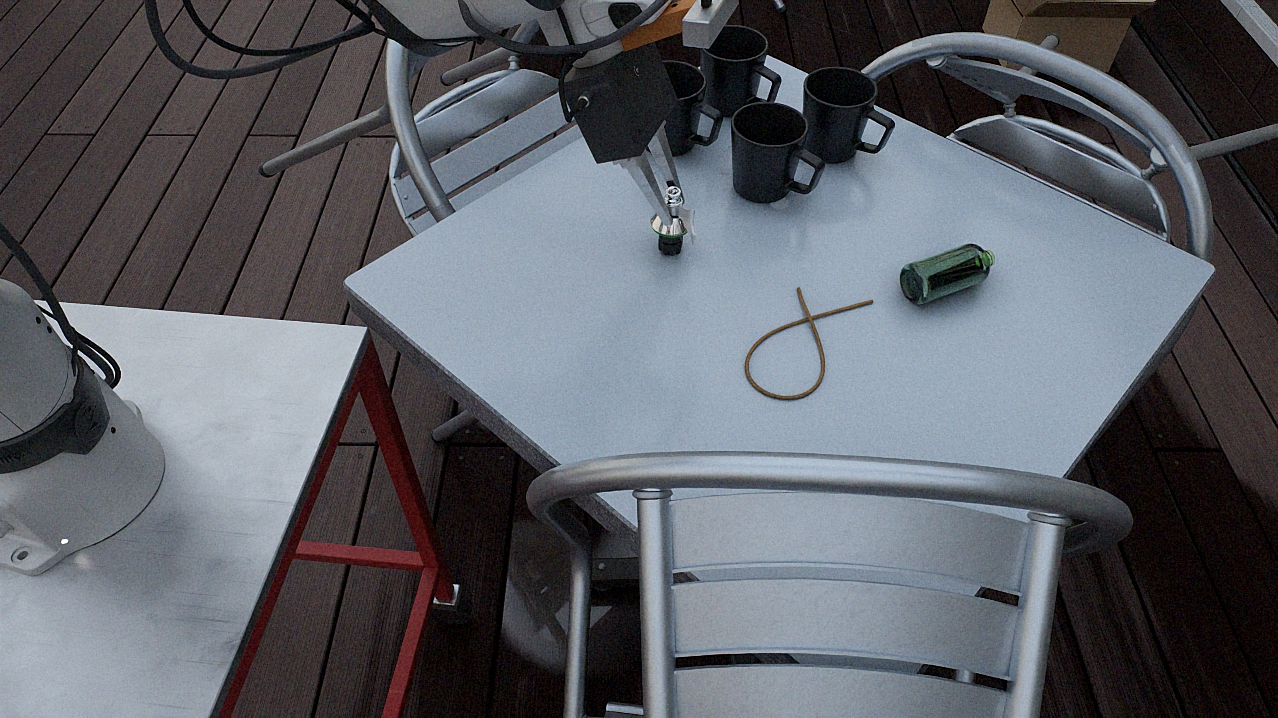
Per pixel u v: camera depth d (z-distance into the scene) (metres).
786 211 1.060
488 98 1.440
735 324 0.938
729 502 0.679
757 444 0.837
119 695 0.702
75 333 0.733
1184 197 1.018
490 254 1.006
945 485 0.631
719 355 0.910
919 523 0.668
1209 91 2.453
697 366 0.900
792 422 0.855
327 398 0.900
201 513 0.811
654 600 0.675
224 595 0.759
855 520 0.667
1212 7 2.440
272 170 1.615
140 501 0.809
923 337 0.928
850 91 1.115
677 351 0.913
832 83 1.115
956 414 0.862
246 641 0.744
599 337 0.925
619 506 0.792
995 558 0.676
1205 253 1.024
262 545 0.790
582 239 1.024
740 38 1.175
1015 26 2.534
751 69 1.127
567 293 0.967
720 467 0.645
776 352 0.913
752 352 0.913
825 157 1.112
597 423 0.852
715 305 0.956
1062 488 0.654
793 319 0.944
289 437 0.868
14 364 0.663
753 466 0.639
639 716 1.063
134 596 0.757
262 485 0.831
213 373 0.920
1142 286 0.981
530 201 1.068
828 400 0.873
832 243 1.023
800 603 0.667
